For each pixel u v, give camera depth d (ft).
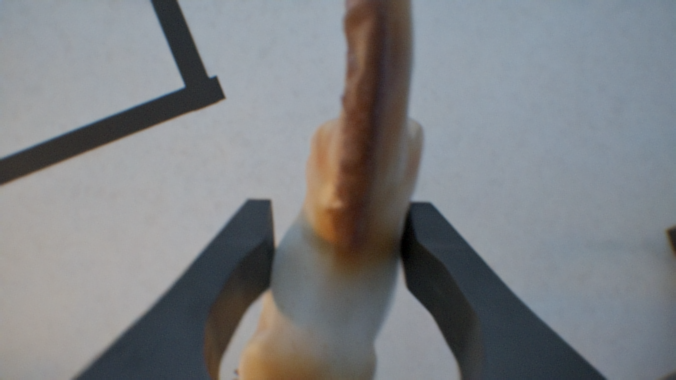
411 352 0.991
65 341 0.933
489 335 0.343
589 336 1.024
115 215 0.937
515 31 0.998
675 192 1.035
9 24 0.914
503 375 0.315
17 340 0.925
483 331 0.346
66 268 0.931
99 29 0.928
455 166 0.992
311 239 0.452
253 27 0.953
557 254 1.014
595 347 1.026
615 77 1.019
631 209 1.027
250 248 0.415
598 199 1.020
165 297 0.362
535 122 1.005
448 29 0.986
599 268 1.023
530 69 1.003
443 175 0.991
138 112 0.937
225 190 0.954
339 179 0.387
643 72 1.024
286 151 0.963
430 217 0.464
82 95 0.928
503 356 0.328
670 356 1.041
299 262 0.464
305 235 0.463
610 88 1.018
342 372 0.442
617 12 1.017
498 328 0.349
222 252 0.409
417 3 0.980
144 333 0.332
